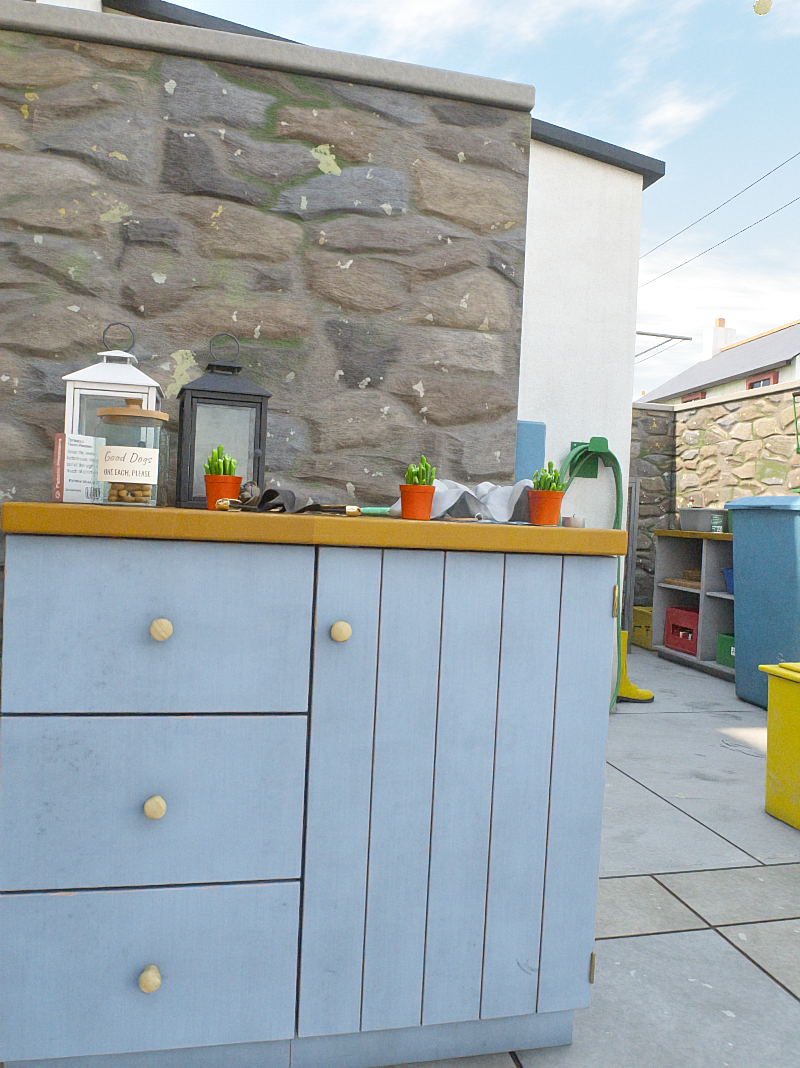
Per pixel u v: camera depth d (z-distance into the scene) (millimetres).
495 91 1629
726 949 1661
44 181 1460
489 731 1219
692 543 5417
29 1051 1081
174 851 1118
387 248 1609
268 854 1148
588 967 1270
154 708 1106
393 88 1603
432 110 1621
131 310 1503
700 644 4835
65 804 1083
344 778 1170
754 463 5102
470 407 1659
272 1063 1220
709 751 3154
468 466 1662
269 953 1153
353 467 1608
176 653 1111
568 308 3606
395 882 1193
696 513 5113
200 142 1521
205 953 1132
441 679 1199
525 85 1644
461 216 1642
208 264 1532
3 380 1456
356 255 1596
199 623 1117
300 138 1563
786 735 2405
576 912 1262
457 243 1642
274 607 1139
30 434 1469
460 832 1213
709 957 1627
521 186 1669
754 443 5110
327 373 1590
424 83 1595
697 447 5725
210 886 1132
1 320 1452
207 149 1524
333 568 1157
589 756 1258
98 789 1093
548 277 3580
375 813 1182
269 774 1145
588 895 1266
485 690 1215
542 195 3562
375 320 1608
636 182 3663
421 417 1636
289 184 1561
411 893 1199
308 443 1586
